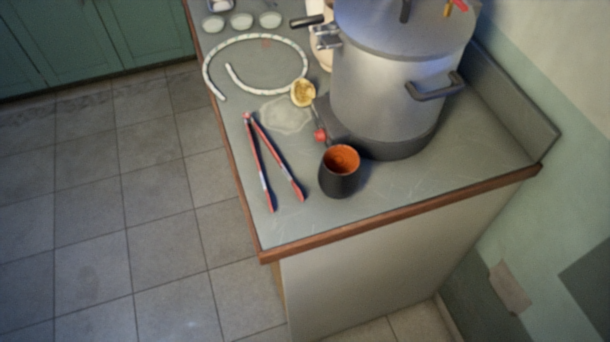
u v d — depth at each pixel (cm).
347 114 78.5
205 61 100.9
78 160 197.0
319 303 112.1
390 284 121.0
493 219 105.0
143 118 212.4
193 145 201.9
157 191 186.7
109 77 228.4
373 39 63.1
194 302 157.6
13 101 219.7
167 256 168.5
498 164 83.9
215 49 103.6
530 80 81.3
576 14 67.6
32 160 197.1
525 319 104.3
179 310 155.8
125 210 181.0
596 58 66.4
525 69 81.8
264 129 89.5
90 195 185.6
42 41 191.9
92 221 177.9
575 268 83.3
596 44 65.7
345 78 72.6
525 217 94.0
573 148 75.8
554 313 93.1
